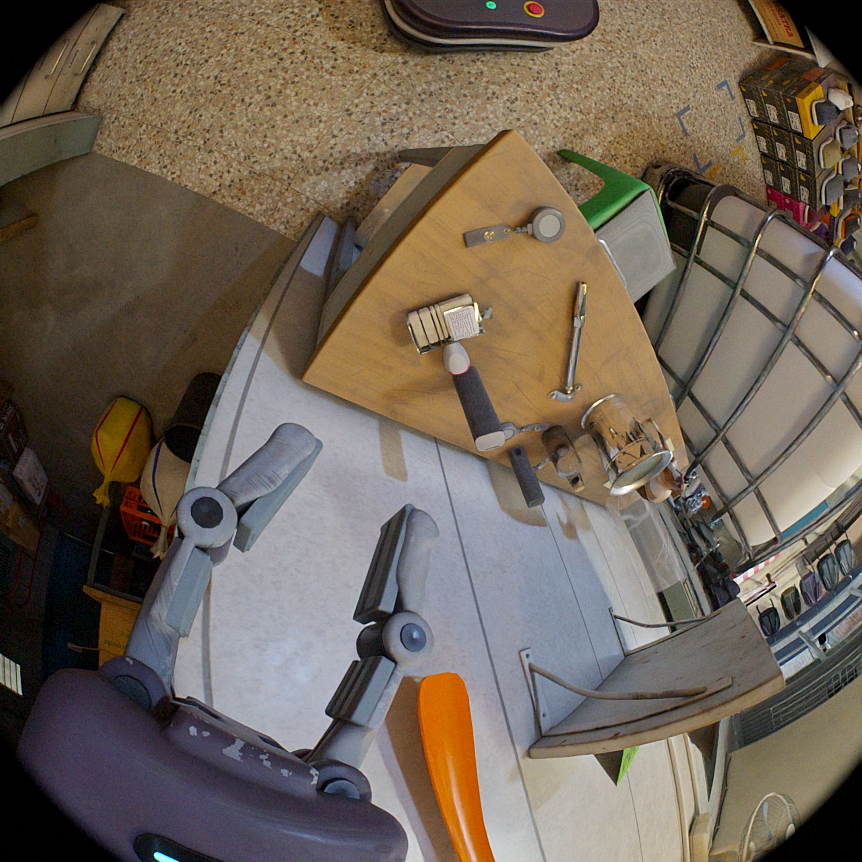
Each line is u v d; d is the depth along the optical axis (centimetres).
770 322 49.4
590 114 57.7
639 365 37.9
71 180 26.1
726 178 68.2
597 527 70.3
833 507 30.9
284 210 70.4
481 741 17.4
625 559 73.2
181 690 8.6
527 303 27.8
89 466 117.2
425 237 21.5
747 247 48.0
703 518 575.0
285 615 16.4
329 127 55.2
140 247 59.0
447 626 24.5
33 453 86.7
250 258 78.0
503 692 22.6
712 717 9.6
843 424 29.5
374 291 24.1
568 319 30.1
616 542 75.5
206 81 30.4
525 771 16.4
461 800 11.1
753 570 409.8
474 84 51.1
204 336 92.2
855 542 191.3
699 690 13.4
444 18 23.8
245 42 25.3
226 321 91.1
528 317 29.1
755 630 16.8
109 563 206.7
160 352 89.5
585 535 61.1
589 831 10.8
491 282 25.6
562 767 18.2
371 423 35.3
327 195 70.7
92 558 72.4
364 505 27.4
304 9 22.4
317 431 28.7
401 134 61.2
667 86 42.5
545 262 24.7
